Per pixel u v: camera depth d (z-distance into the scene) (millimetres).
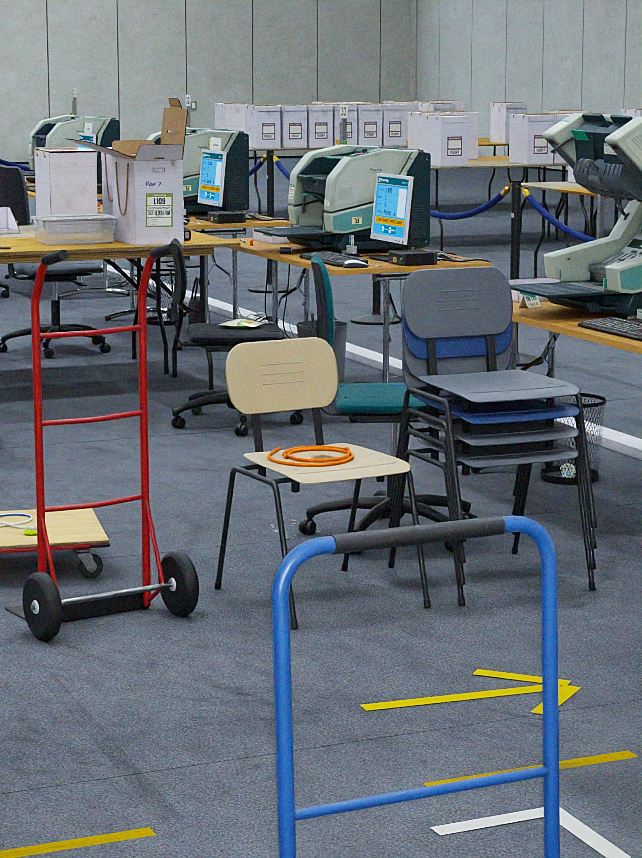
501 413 6223
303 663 5615
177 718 5154
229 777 4736
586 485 6342
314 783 4698
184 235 9937
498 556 6800
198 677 5490
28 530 6516
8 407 9625
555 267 7602
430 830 4415
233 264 11485
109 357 11186
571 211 21252
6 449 8616
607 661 5634
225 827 4432
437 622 6017
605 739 4998
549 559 3235
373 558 6773
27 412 9493
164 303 13561
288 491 7799
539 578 6518
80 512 6832
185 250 9781
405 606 6190
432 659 5652
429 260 9153
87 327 11609
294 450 6280
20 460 8385
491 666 5588
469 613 6113
